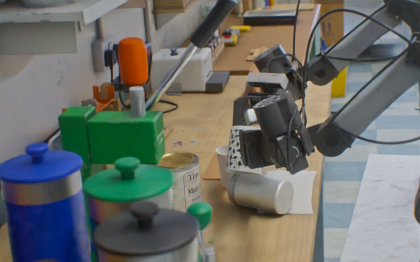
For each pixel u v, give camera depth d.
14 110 1.885
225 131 2.319
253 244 1.605
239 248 1.592
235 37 3.502
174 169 1.674
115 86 2.260
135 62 2.202
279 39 3.528
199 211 1.049
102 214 0.957
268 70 1.775
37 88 2.020
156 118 1.366
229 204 1.806
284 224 1.687
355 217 1.693
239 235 1.649
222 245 1.609
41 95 2.045
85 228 1.090
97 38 2.484
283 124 1.432
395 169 1.943
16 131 1.896
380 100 1.369
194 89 2.737
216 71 3.041
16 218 1.044
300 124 1.428
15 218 1.045
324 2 6.191
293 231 1.652
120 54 2.207
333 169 4.477
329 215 3.891
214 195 1.862
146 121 1.351
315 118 2.386
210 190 1.893
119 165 0.970
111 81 2.468
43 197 1.028
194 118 2.462
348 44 1.763
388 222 1.660
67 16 1.641
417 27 1.730
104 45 2.439
